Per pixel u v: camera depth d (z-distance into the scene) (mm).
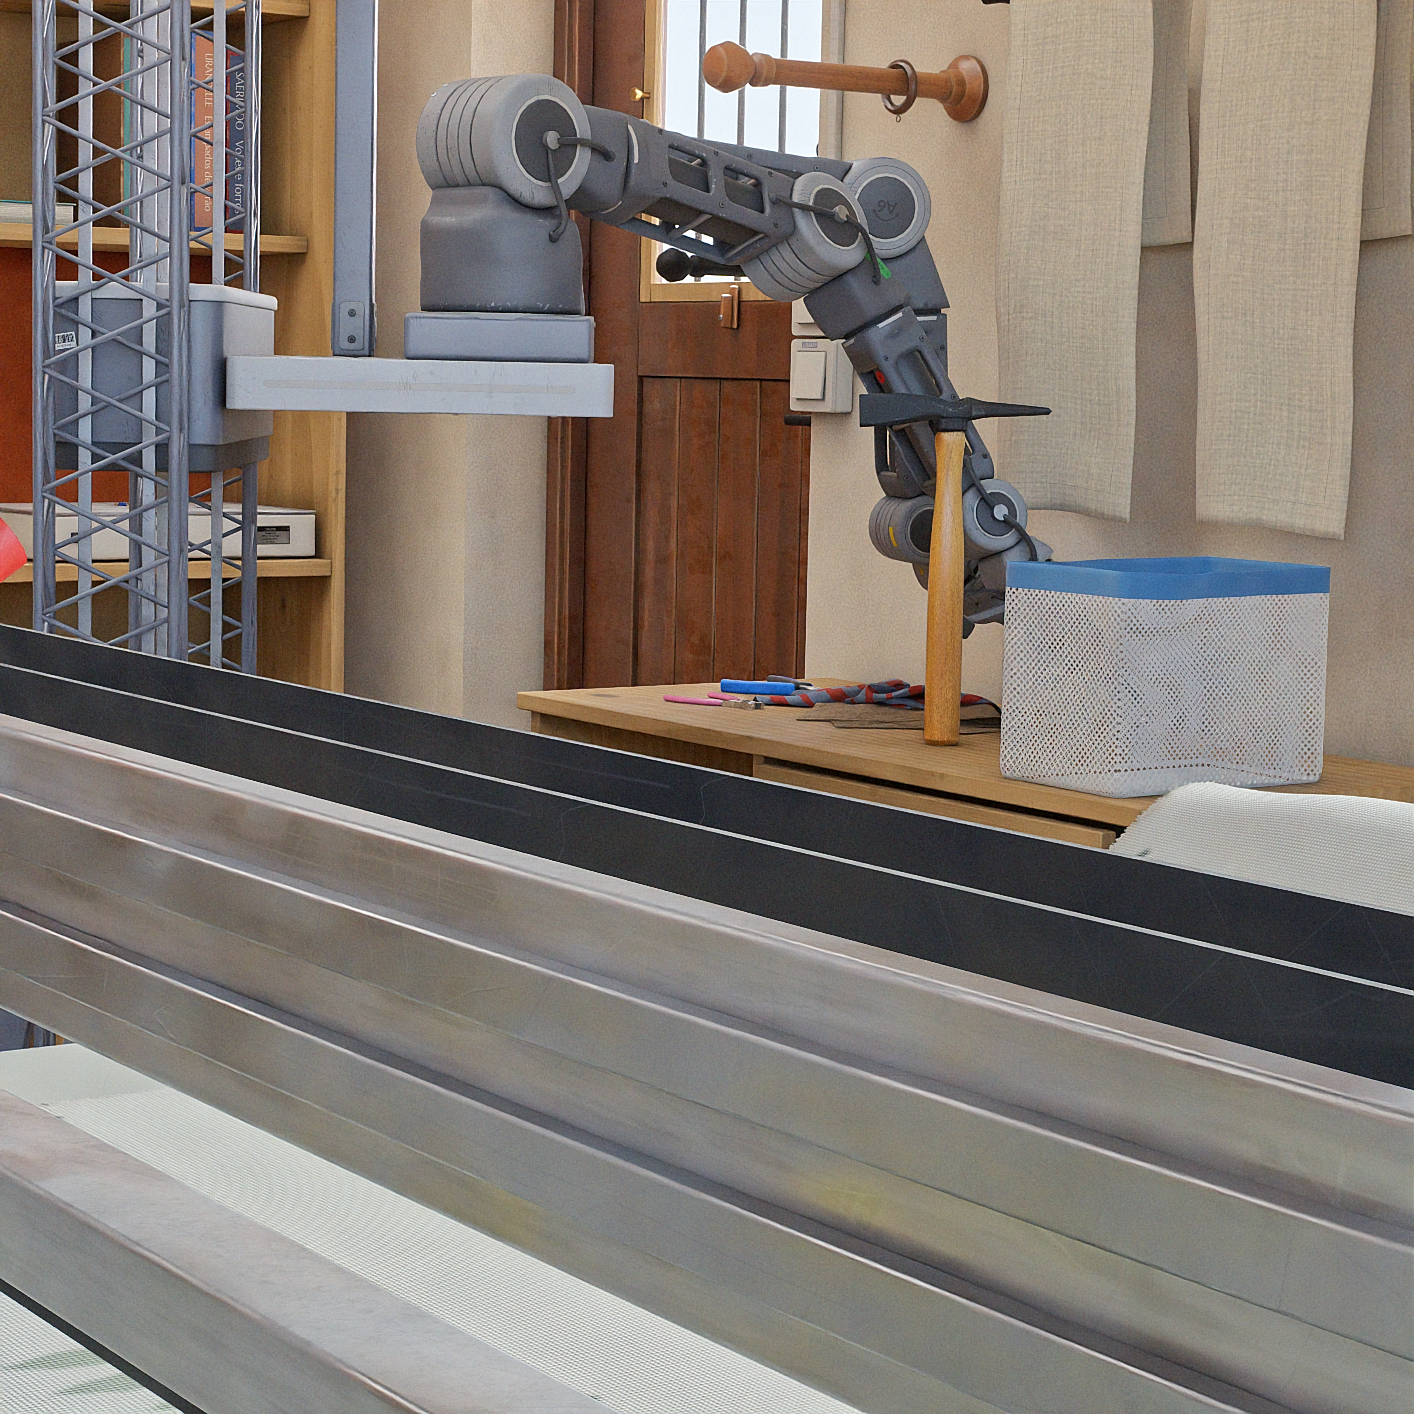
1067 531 3275
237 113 3054
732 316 4042
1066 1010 375
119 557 4099
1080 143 3080
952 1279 387
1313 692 2736
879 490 3537
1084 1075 368
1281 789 2674
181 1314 599
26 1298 671
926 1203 393
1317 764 2719
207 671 645
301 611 4333
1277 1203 335
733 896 427
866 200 3018
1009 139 3166
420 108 4361
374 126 2824
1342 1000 333
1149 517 3171
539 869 472
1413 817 1189
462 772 487
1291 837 1213
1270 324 2873
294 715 613
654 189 2768
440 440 4354
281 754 537
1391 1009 328
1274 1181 342
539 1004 458
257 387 2633
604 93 4282
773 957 419
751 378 4029
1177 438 3132
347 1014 520
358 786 515
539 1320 796
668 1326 793
